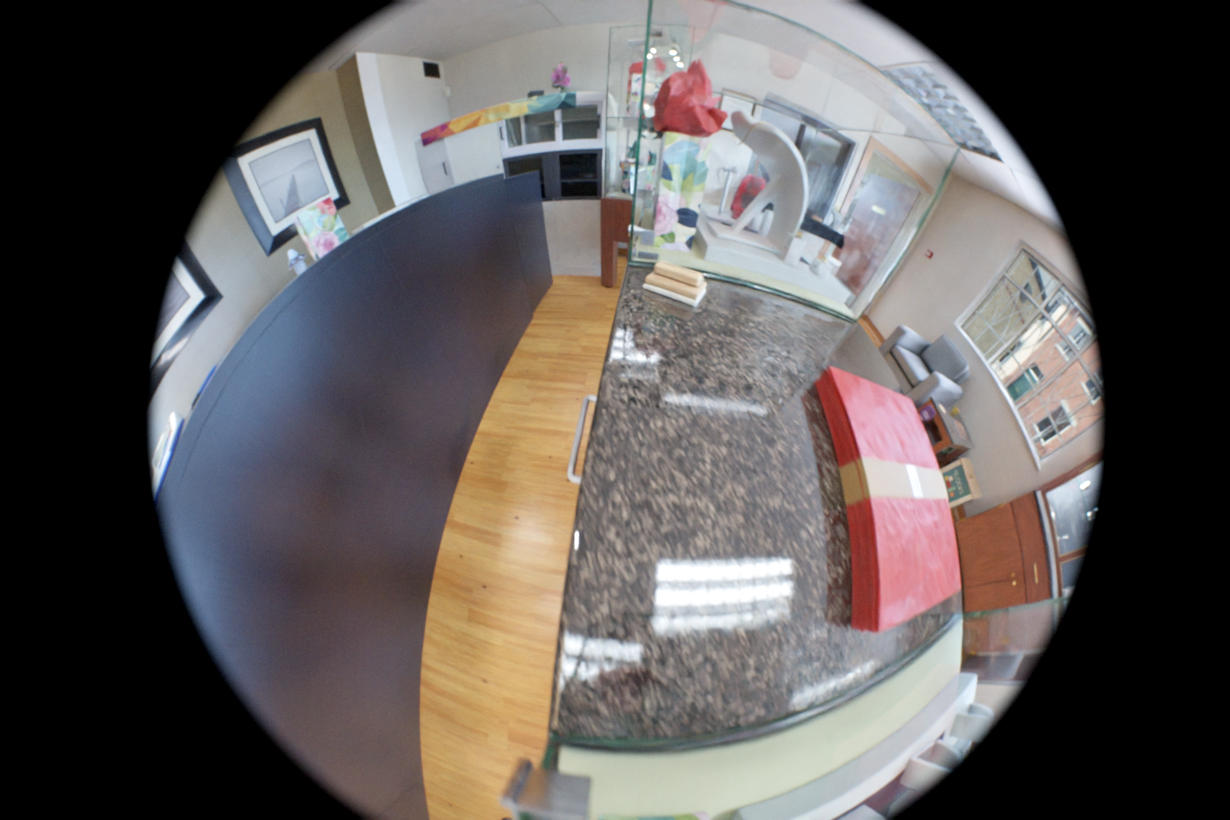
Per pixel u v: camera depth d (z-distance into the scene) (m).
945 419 0.946
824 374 0.253
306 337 0.268
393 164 0.753
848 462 0.195
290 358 0.233
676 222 0.385
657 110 0.243
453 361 0.932
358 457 0.480
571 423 1.269
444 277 0.743
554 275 2.138
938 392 1.071
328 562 0.313
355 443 0.468
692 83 0.174
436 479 0.878
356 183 0.647
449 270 0.758
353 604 0.352
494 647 0.675
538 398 1.342
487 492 1.041
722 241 0.417
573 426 1.260
